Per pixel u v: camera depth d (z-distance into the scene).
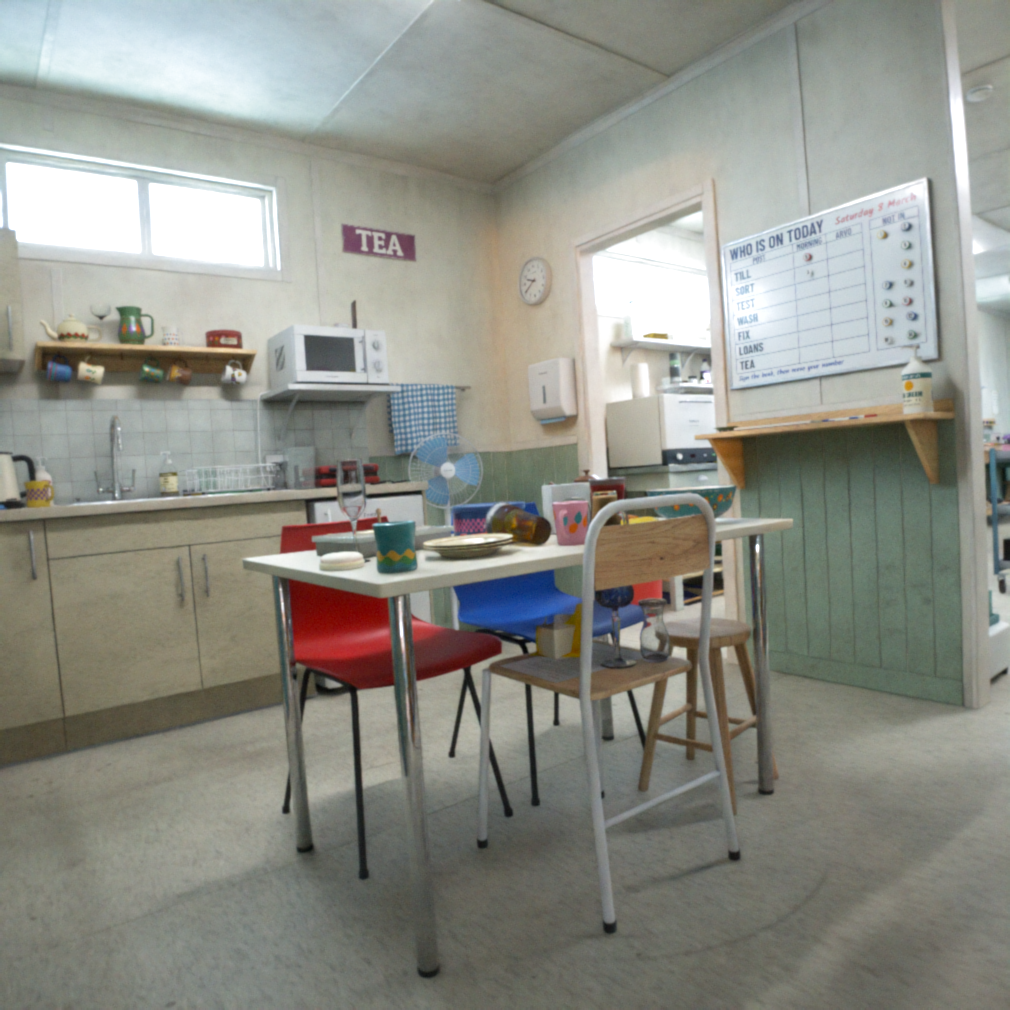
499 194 4.305
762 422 2.993
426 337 4.059
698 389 5.332
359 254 3.813
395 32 2.735
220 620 2.833
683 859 1.631
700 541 1.563
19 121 2.877
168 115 3.193
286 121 3.360
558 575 4.144
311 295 3.655
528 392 4.236
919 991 1.149
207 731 2.740
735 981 1.218
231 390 3.416
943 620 2.486
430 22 2.688
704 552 1.573
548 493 1.885
